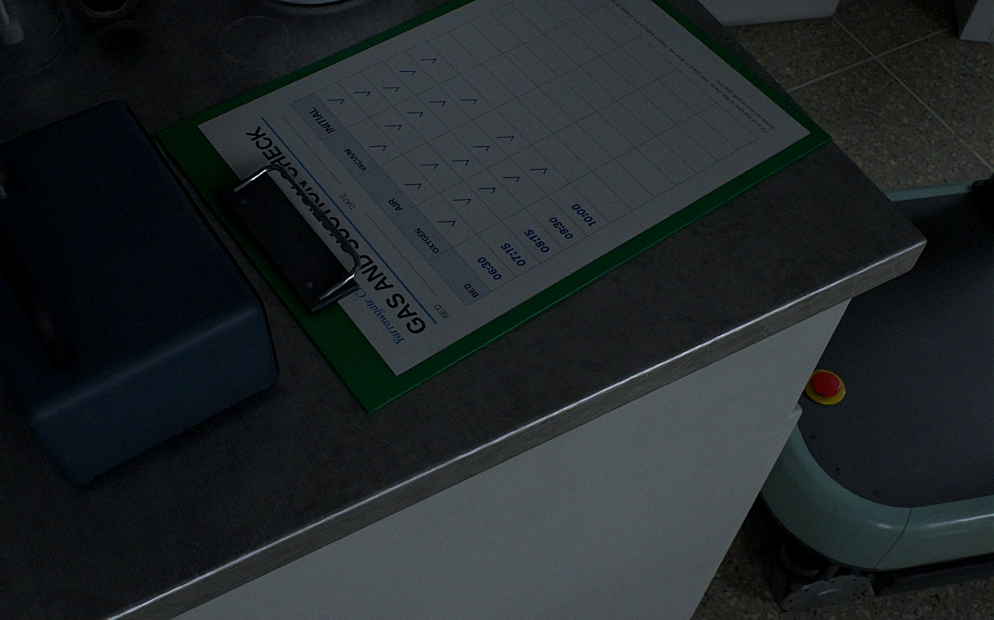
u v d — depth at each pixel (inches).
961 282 54.53
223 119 25.29
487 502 23.96
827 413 49.86
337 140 25.07
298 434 20.87
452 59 26.77
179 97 25.86
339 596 23.84
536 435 21.68
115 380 18.20
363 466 20.54
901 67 78.69
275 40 27.12
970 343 52.43
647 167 24.99
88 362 18.21
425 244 23.44
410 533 23.13
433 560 25.01
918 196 57.76
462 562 26.07
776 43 79.61
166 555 19.39
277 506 20.01
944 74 78.45
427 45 27.02
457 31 27.36
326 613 24.22
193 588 19.30
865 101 76.52
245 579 20.08
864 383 50.88
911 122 75.52
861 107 76.16
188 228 19.92
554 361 22.06
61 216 19.96
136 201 20.24
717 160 25.20
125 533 19.59
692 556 36.75
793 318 23.78
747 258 23.79
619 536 30.82
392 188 24.30
